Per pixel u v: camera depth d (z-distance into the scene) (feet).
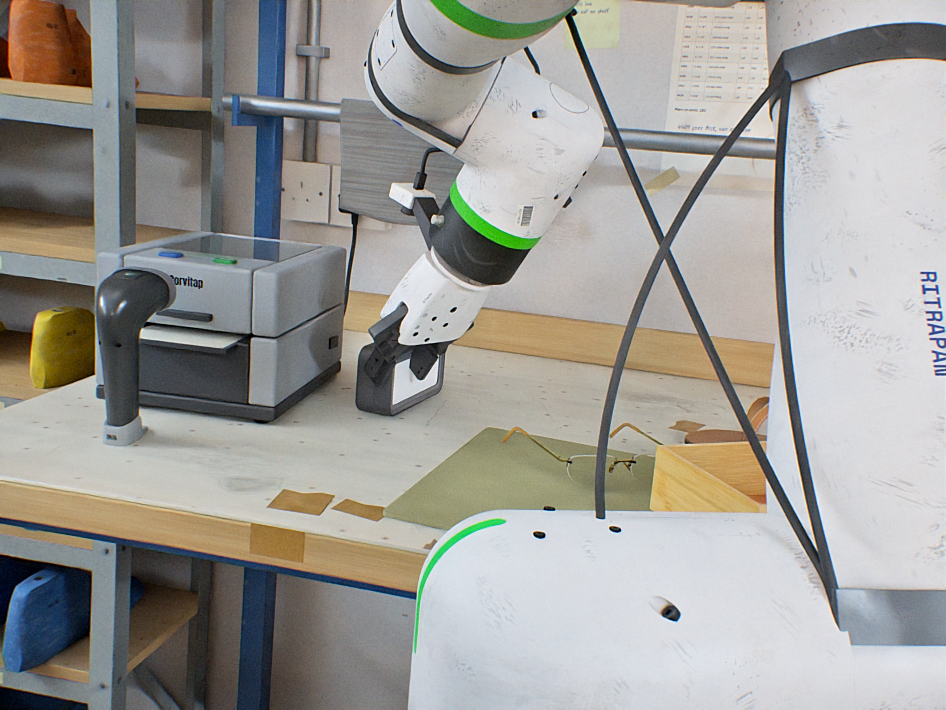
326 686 5.930
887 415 1.693
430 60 2.668
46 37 4.642
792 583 1.588
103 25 4.438
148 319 3.727
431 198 3.789
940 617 1.602
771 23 1.995
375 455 3.526
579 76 4.947
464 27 2.235
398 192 3.773
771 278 4.900
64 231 5.100
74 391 3.972
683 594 1.543
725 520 1.701
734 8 4.723
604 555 1.568
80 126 4.565
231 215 5.533
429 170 4.664
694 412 4.372
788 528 1.693
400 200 3.769
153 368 3.760
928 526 1.644
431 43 2.494
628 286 5.073
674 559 1.584
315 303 4.018
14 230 4.989
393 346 3.970
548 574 1.525
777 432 1.842
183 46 5.421
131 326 3.346
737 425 4.235
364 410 3.970
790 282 1.888
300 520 2.947
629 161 2.059
